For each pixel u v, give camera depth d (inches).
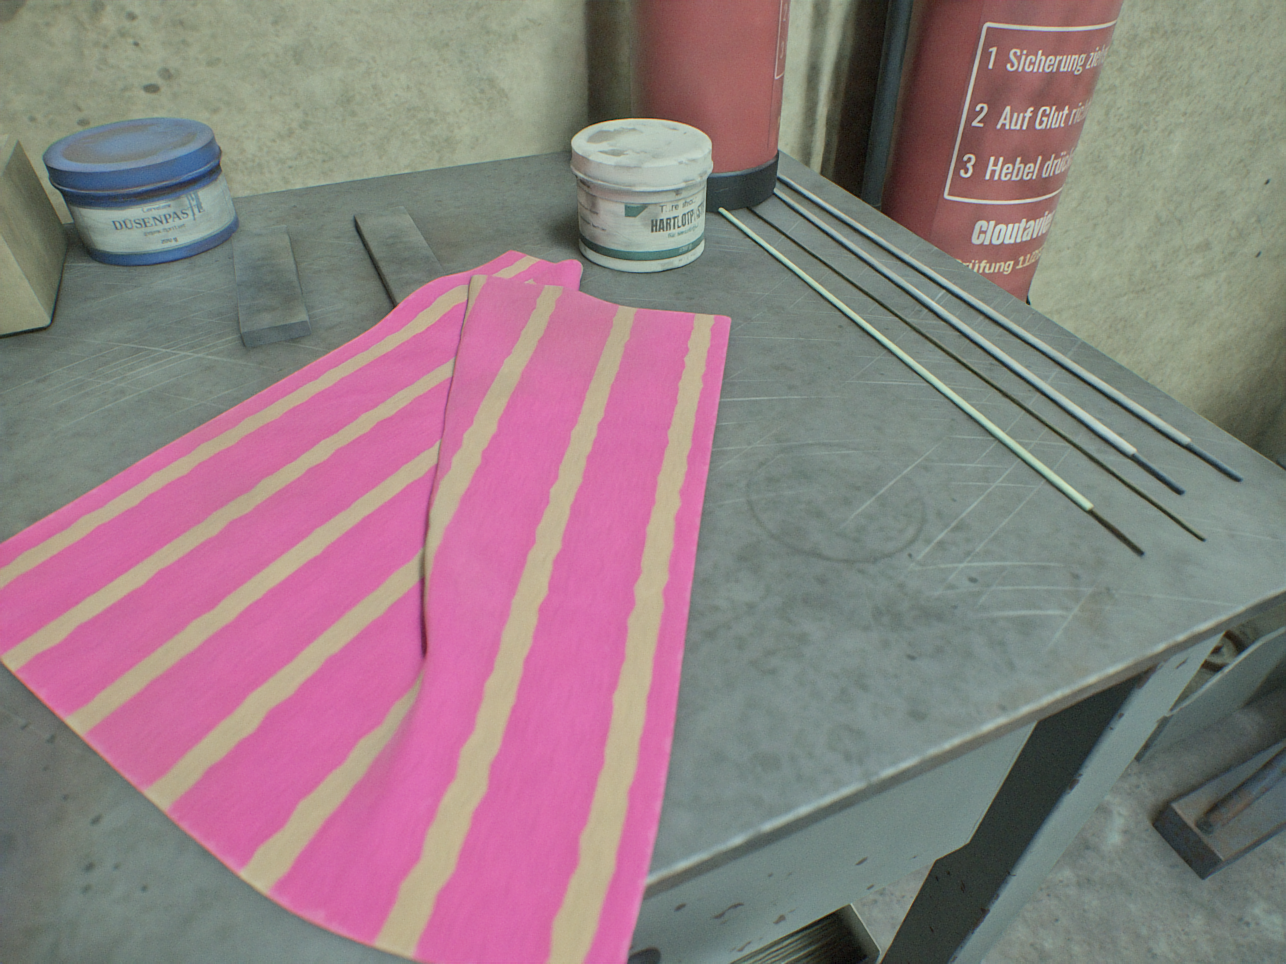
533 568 10.71
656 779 8.52
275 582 10.48
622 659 9.68
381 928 7.35
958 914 20.40
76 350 14.85
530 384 13.45
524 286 15.90
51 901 7.49
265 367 14.47
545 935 7.35
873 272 17.63
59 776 8.45
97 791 8.34
